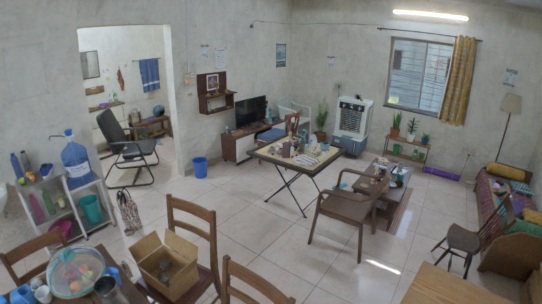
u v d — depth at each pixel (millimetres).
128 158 3182
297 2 4446
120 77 4170
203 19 3117
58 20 1761
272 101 4879
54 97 1952
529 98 2715
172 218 1613
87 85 3741
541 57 2434
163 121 5268
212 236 1460
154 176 3592
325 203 2354
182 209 1552
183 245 1446
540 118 2681
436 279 865
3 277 1576
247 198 3171
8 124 1641
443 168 3854
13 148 1720
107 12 2121
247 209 2958
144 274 1343
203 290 1451
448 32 3162
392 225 2680
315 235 2563
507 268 1759
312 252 2338
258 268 2145
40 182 1763
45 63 1792
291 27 4711
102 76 3920
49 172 1892
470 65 3010
